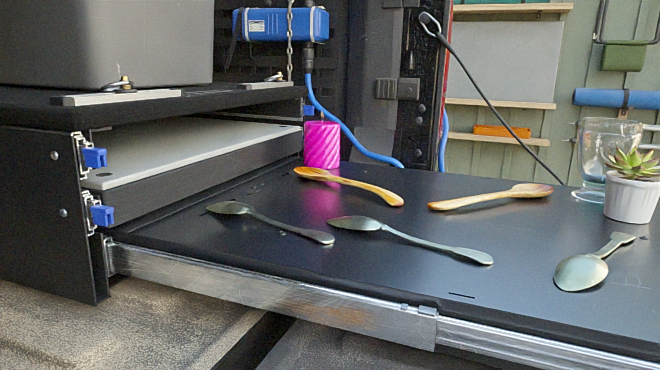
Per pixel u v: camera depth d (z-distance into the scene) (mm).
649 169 609
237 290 474
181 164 631
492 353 392
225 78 1271
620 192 613
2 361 447
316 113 1195
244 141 787
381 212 635
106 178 527
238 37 1140
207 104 657
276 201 672
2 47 697
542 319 379
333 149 873
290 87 924
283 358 445
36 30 659
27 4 650
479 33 2713
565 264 456
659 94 2430
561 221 618
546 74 2600
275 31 1095
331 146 866
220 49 1287
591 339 368
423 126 1070
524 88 2648
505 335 384
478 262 483
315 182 782
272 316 533
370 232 559
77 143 476
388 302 417
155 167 587
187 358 459
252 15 1107
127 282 585
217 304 561
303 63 1115
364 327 427
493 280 443
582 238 559
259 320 509
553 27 2568
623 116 2607
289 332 487
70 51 647
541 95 2618
